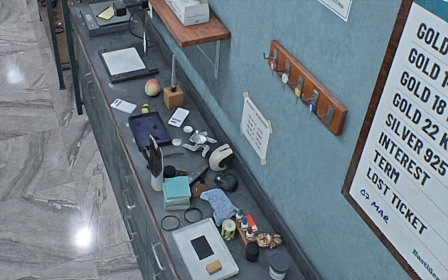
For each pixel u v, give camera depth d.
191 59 2.244
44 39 4.524
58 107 3.716
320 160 1.362
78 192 3.039
